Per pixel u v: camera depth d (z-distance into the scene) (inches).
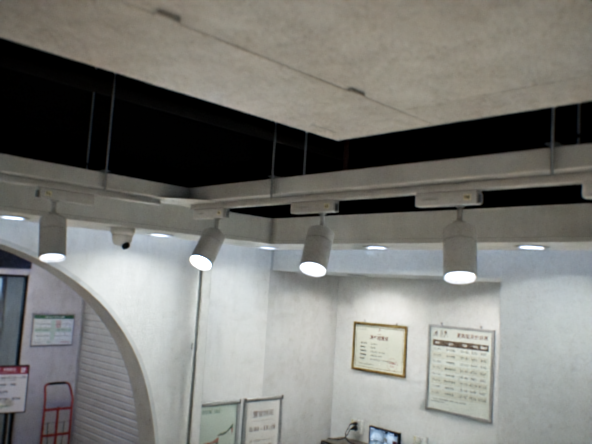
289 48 41.24
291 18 36.64
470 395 151.99
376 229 117.41
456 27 36.53
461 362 154.60
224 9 35.97
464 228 65.54
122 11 37.08
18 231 121.34
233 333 157.35
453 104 51.10
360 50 40.86
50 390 312.37
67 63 88.54
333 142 127.71
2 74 108.06
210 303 152.65
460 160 65.56
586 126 101.28
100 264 132.97
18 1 36.57
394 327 169.05
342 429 178.15
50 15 38.28
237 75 47.21
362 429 172.56
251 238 133.21
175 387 145.14
